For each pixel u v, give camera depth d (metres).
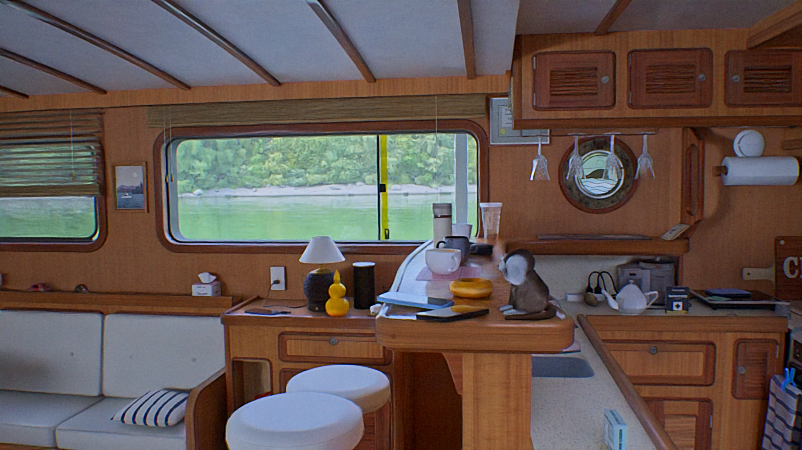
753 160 2.467
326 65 2.499
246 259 2.945
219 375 2.620
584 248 2.472
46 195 3.010
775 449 2.040
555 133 2.694
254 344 2.526
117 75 2.624
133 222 3.016
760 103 2.293
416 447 2.899
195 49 2.281
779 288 2.561
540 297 1.169
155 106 2.951
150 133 2.966
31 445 2.531
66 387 2.868
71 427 2.508
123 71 2.565
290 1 1.807
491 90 2.621
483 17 1.952
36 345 2.902
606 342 2.270
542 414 1.384
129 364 2.833
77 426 2.515
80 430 2.489
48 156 2.989
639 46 2.351
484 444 1.142
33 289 3.035
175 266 3.002
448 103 2.689
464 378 1.138
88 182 3.001
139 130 2.973
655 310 2.434
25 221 3.150
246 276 2.952
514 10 1.881
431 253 1.677
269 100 2.768
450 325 1.107
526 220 2.742
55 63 2.433
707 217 2.629
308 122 2.798
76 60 2.398
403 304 1.263
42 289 3.022
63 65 2.464
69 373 2.865
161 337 2.813
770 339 2.181
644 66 2.344
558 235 2.649
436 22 2.001
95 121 3.003
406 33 2.114
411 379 2.749
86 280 3.079
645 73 2.346
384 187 2.908
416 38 2.167
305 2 1.817
